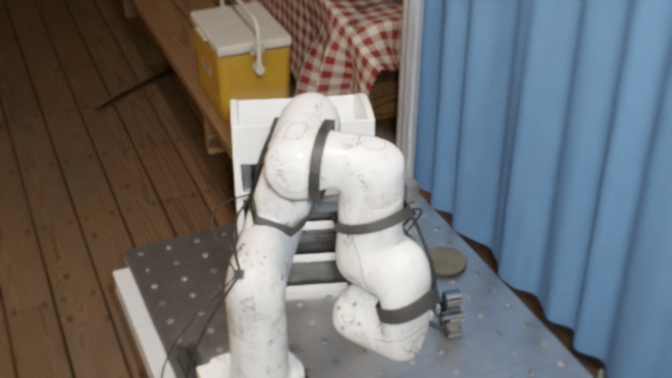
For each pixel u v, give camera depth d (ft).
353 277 3.714
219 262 5.558
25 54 14.012
